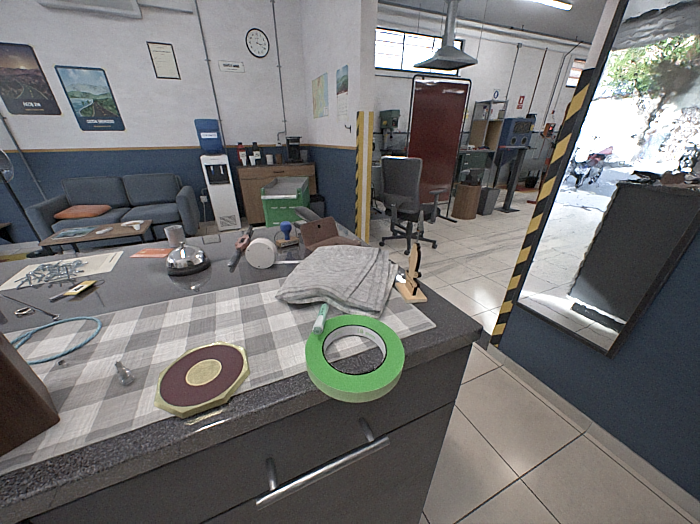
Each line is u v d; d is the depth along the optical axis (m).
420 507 0.653
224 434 0.266
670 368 0.868
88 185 2.904
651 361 0.908
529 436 1.126
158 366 0.323
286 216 2.325
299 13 3.218
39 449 0.238
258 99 3.424
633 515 0.890
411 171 2.439
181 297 0.464
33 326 0.396
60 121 2.803
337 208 3.355
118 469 0.232
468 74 5.099
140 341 0.363
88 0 2.451
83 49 2.655
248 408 0.273
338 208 3.323
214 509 0.317
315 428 0.329
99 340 0.365
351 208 2.958
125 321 0.403
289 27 3.237
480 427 1.162
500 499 0.932
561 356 1.179
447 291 2.175
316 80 3.167
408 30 4.340
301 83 3.541
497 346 1.486
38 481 0.217
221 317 0.410
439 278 2.377
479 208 4.206
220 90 3.229
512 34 5.081
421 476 0.560
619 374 0.997
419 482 0.571
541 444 1.096
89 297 0.467
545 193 1.107
